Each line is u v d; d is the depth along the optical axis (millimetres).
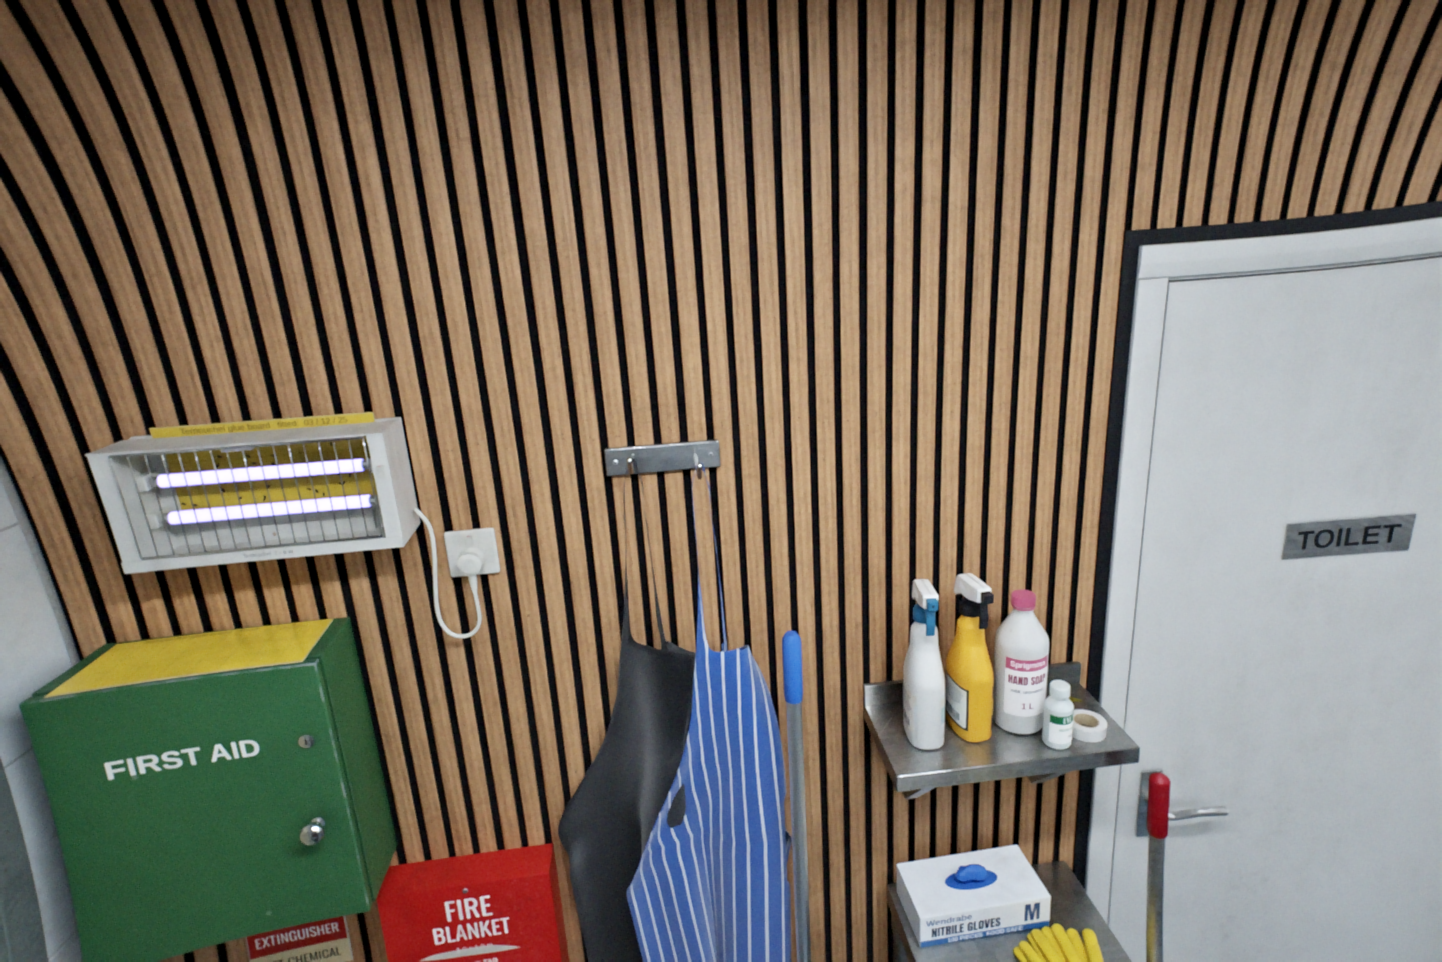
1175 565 1470
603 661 1399
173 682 1158
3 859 1181
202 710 1176
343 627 1280
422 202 1156
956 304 1279
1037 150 1225
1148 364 1333
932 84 1180
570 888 1512
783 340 1274
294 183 1131
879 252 1241
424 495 1266
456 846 1456
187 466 1196
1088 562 1443
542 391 1253
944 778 1294
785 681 1223
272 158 1109
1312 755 1630
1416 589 1541
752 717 1297
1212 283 1323
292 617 1306
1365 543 1497
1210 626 1517
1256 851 1685
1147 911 1344
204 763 1199
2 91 1069
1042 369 1337
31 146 1084
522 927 1438
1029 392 1337
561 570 1342
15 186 1104
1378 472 1461
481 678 1368
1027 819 1594
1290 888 1719
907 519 1377
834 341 1284
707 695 1296
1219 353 1360
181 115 1085
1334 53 1239
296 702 1189
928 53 1168
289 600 1300
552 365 1231
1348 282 1350
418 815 1442
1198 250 1287
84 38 1068
